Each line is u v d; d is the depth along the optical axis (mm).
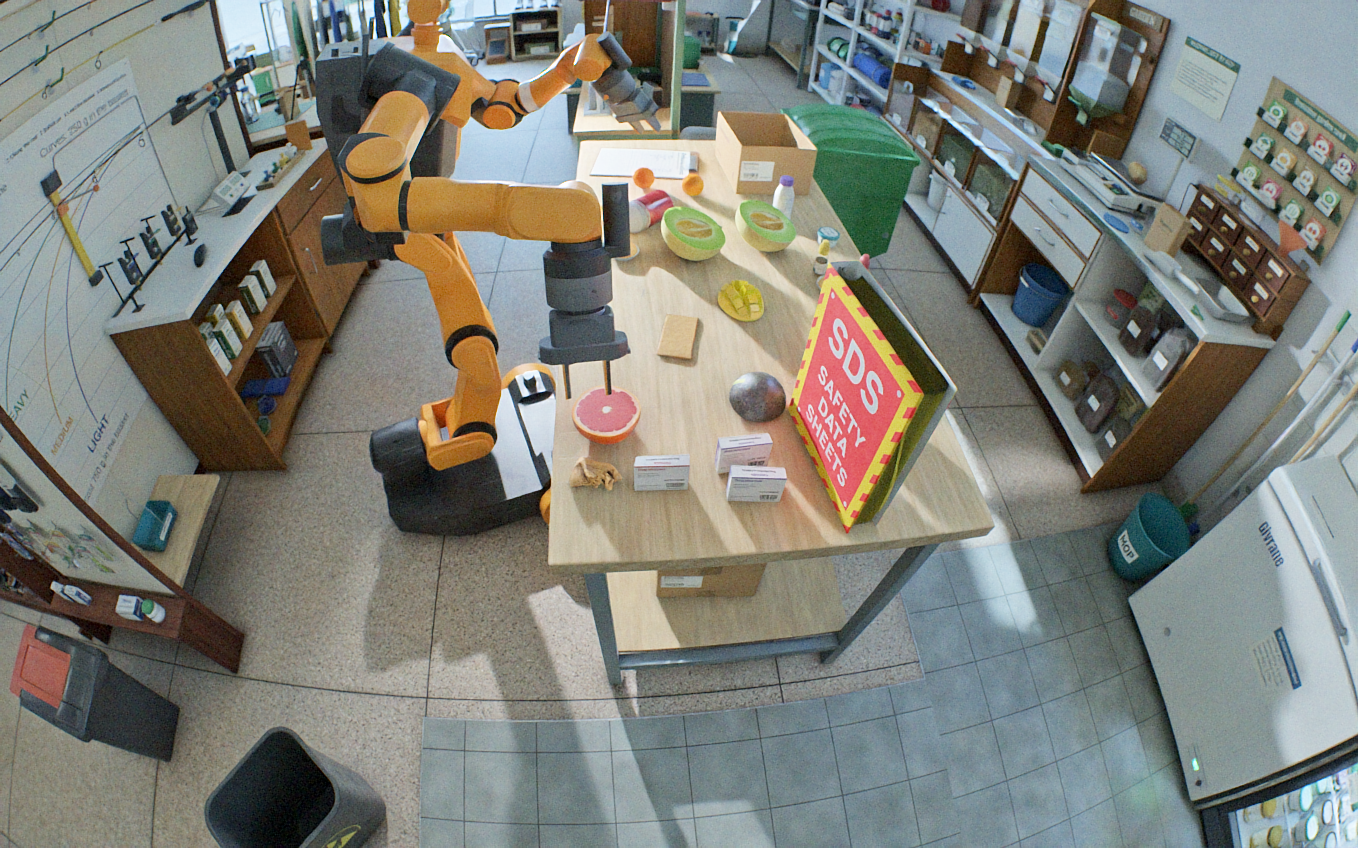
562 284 680
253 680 1329
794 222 1429
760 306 1149
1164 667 1348
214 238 1491
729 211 1445
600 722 1392
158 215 1410
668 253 1294
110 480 1240
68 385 1039
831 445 842
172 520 1373
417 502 1614
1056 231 1961
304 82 2016
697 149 1719
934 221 3075
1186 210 1696
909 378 616
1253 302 1282
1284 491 941
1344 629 653
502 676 1457
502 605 1598
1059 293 2396
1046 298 2309
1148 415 1574
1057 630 1571
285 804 1026
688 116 3851
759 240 1253
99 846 781
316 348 2139
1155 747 1253
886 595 1132
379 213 599
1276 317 1236
